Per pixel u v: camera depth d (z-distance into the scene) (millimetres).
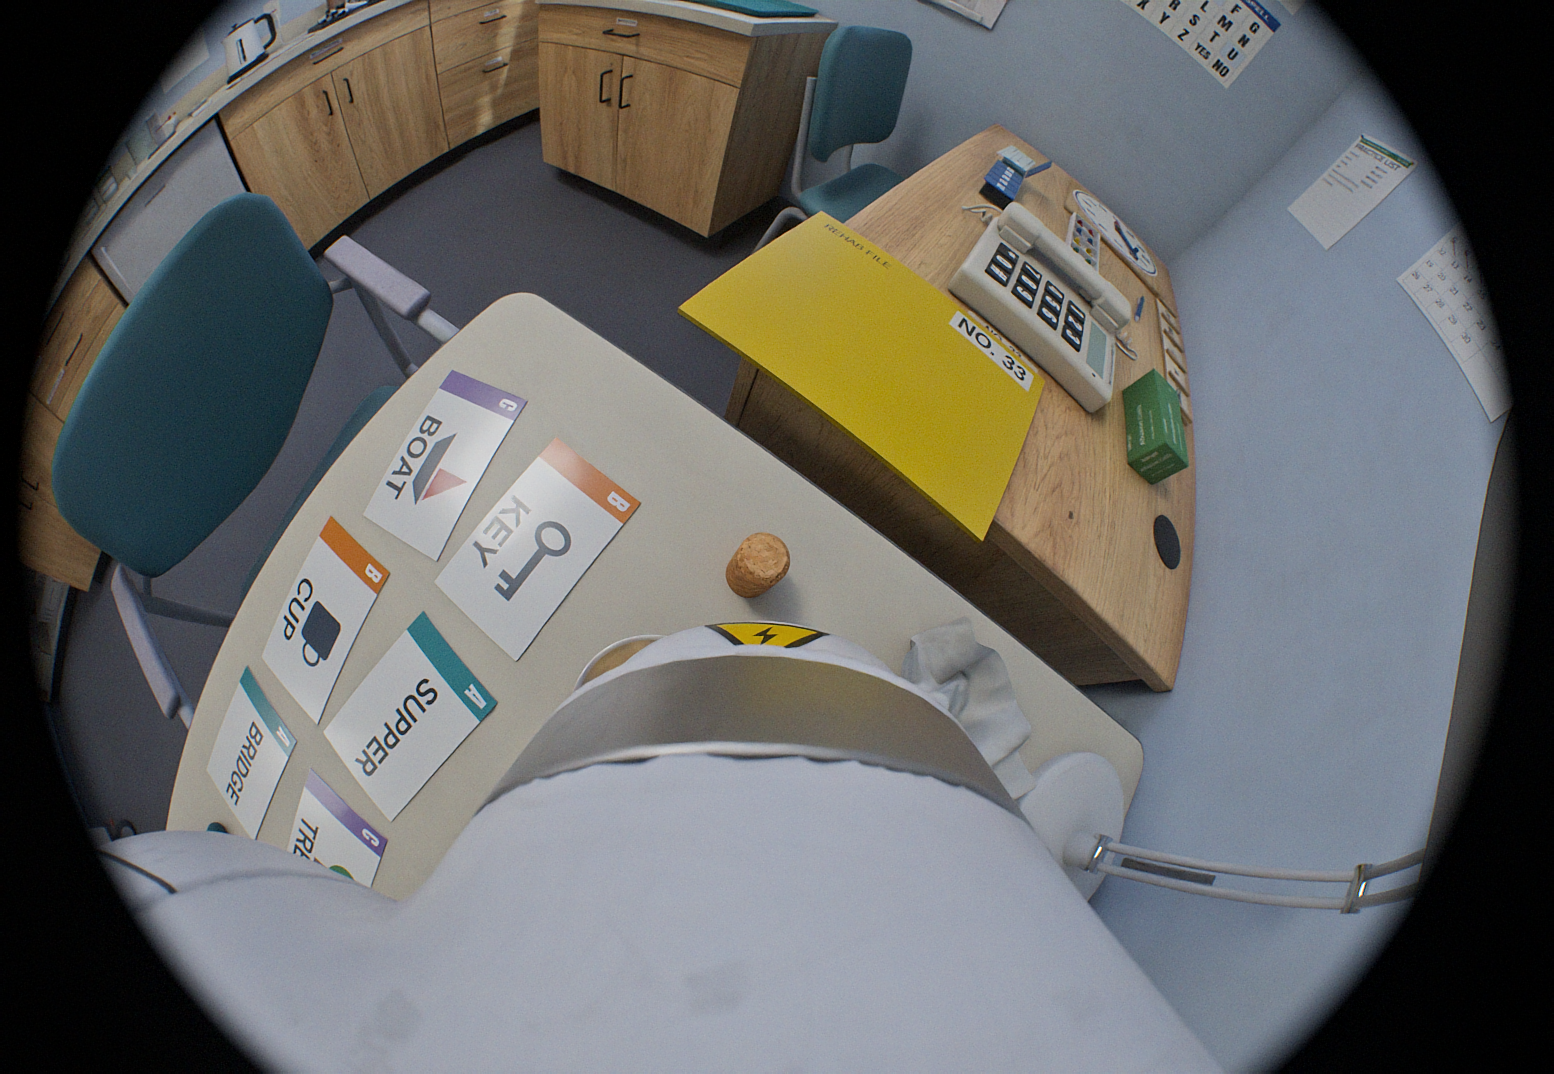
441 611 241
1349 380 223
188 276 154
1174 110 483
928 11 630
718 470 315
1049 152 805
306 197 759
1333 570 209
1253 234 465
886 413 357
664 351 1198
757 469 322
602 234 1297
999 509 363
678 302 1264
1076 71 572
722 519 305
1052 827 263
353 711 201
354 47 463
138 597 167
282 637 195
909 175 1105
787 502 319
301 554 218
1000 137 753
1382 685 107
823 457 455
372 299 438
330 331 965
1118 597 372
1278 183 369
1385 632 122
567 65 845
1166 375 546
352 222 1073
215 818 114
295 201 725
